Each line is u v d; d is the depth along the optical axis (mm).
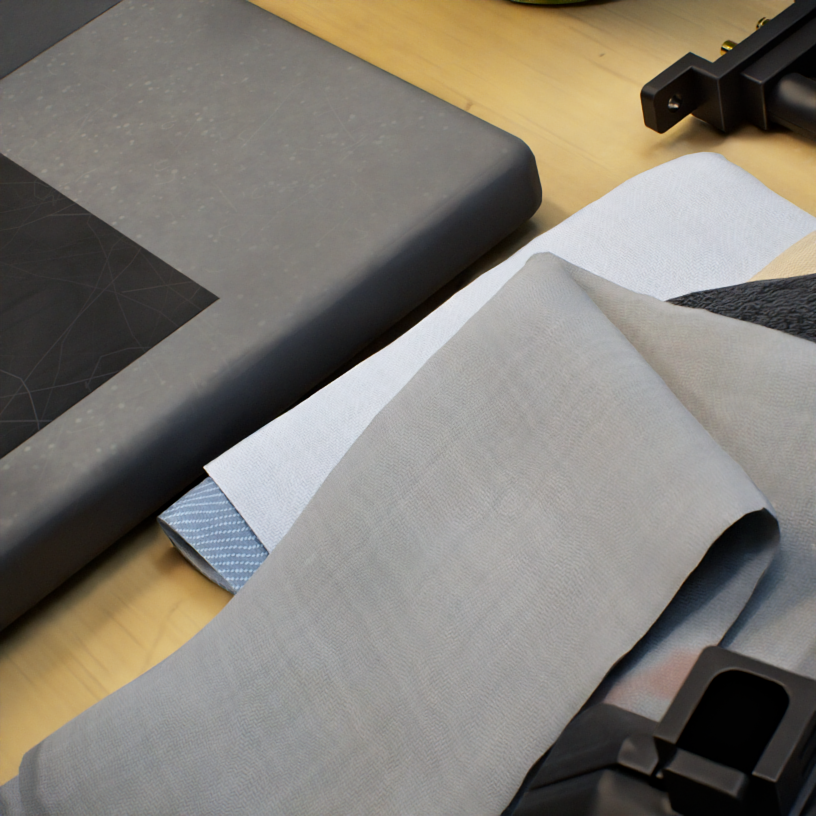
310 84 455
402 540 339
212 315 405
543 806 249
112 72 475
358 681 336
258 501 378
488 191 421
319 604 344
